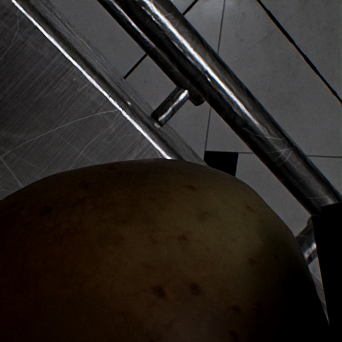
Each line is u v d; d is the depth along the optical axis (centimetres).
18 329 12.6
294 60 129.2
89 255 12.7
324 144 135.4
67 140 32.1
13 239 13.5
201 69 42.9
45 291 12.7
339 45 130.3
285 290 13.4
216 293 12.7
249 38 126.1
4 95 30.9
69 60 31.1
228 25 124.6
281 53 128.2
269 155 45.7
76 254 12.8
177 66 43.1
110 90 32.0
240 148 131.7
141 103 85.6
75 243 12.9
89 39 119.8
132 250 12.7
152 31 41.8
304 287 14.0
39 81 31.1
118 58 121.9
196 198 13.7
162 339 12.4
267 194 135.7
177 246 12.9
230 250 13.1
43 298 12.6
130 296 12.4
